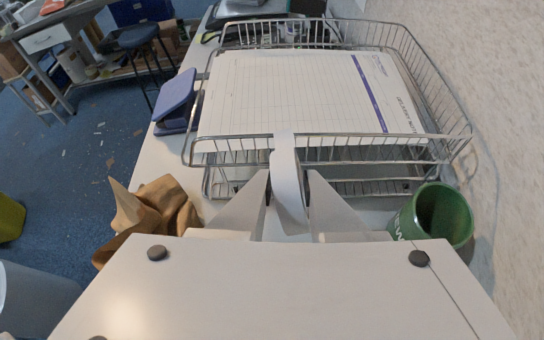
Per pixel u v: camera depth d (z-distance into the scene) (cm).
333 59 37.1
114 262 6.3
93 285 5.4
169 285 5.6
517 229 19.2
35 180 152.3
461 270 5.4
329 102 31.9
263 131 29.9
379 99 31.8
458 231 24.4
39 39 114.1
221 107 32.8
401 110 30.5
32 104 210.2
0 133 192.9
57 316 84.6
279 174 14.9
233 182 31.6
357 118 30.1
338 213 10.9
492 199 23.3
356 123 29.7
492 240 22.9
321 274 5.9
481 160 25.2
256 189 13.8
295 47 71.2
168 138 44.2
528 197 17.9
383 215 33.6
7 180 155.8
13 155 170.8
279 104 32.2
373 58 37.0
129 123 171.5
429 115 37.0
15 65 125.0
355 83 33.7
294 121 30.4
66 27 112.2
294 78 34.9
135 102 184.0
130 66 172.1
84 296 5.1
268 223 34.5
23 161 164.9
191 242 7.3
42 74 145.0
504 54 19.2
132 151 156.6
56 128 180.9
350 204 35.0
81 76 172.0
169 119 41.7
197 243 7.2
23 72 131.2
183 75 43.0
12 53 120.5
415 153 36.4
